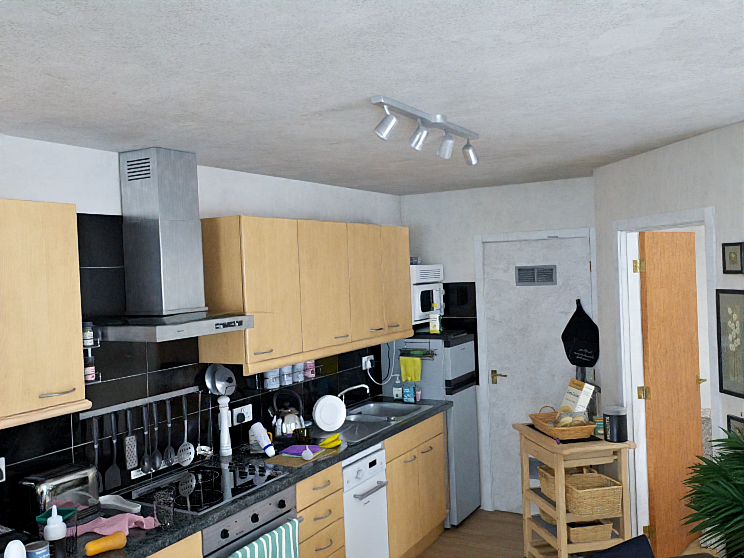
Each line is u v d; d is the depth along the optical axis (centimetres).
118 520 262.6
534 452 391.5
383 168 388.6
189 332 289.1
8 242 228.5
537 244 487.9
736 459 271.8
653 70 208.7
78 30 155.7
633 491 403.2
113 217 303.2
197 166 349.9
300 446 357.4
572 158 381.2
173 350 331.3
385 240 451.8
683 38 179.4
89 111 230.5
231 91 211.8
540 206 485.9
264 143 298.9
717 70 212.2
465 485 487.5
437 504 447.7
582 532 374.4
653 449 401.8
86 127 254.5
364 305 426.1
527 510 414.0
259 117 248.6
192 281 310.9
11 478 260.4
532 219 489.1
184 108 231.1
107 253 300.0
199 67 186.3
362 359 482.8
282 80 201.9
